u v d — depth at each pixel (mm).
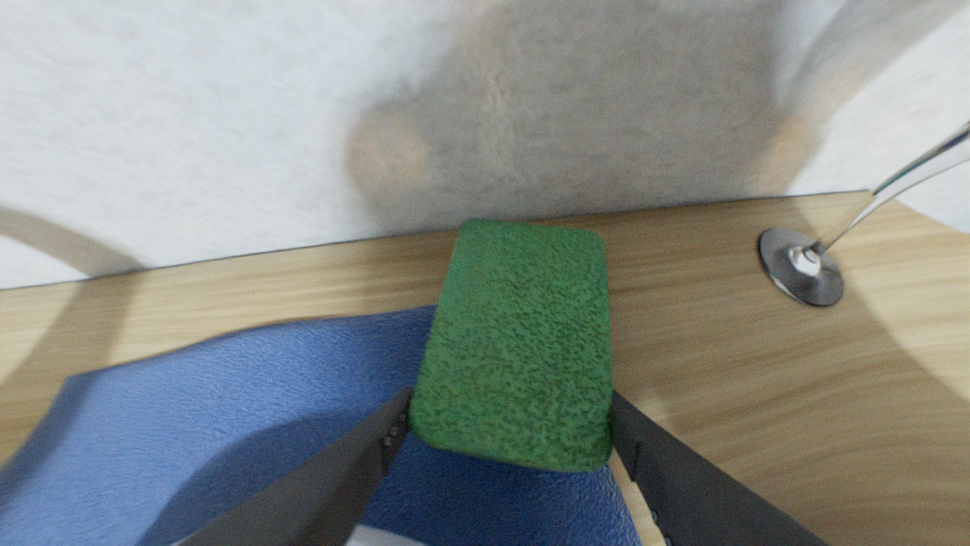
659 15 103
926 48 114
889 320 126
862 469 93
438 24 104
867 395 107
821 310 134
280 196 158
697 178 175
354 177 155
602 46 114
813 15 100
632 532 91
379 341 142
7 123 103
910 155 168
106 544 92
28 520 98
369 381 131
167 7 82
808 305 137
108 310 165
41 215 140
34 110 100
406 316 149
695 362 128
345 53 108
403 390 108
